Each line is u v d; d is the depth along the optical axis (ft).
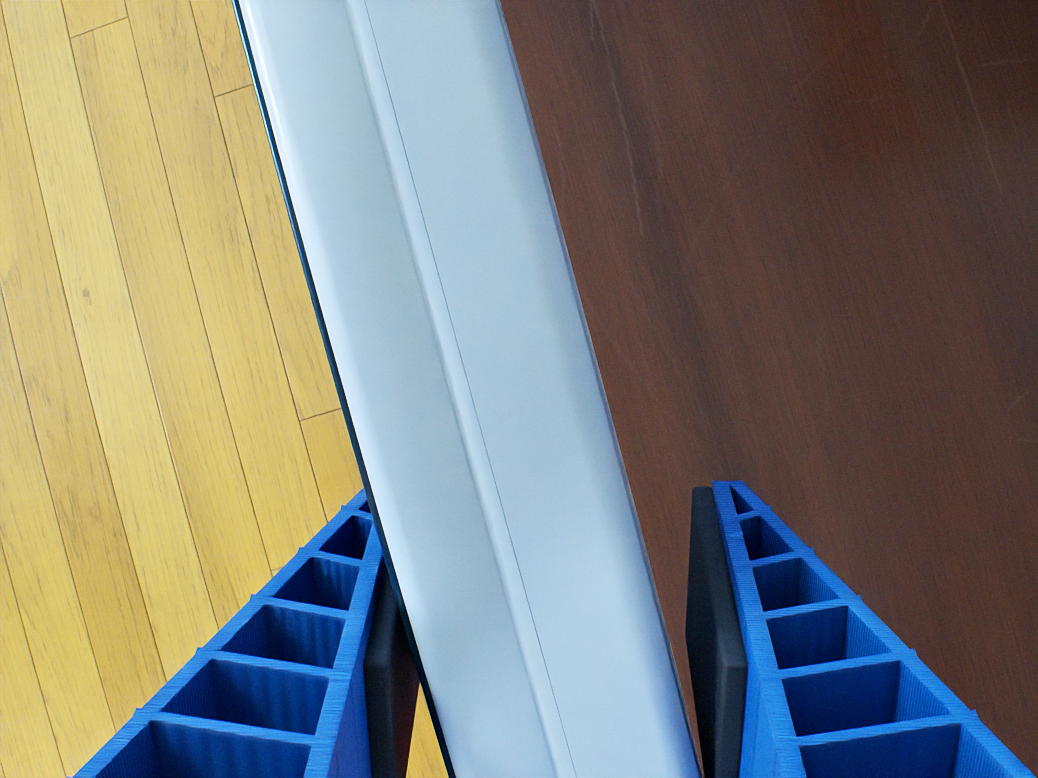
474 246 0.375
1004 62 1.248
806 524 1.242
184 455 3.932
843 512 1.239
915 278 1.245
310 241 0.378
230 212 3.960
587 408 0.380
